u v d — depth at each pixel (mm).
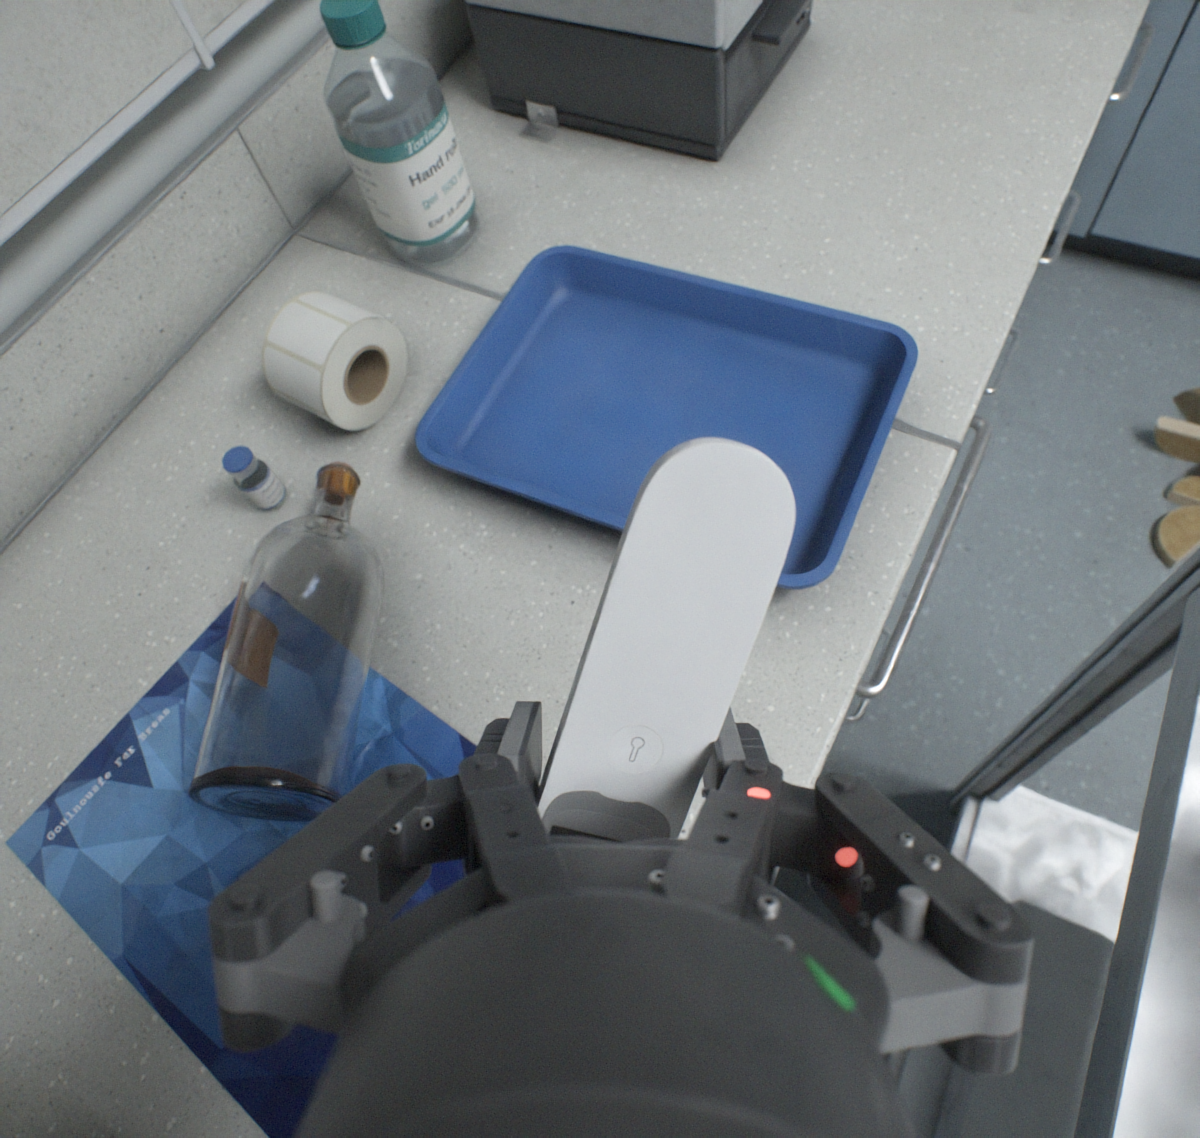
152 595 567
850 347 569
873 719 1363
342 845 154
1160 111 1408
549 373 609
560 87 710
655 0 603
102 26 509
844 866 176
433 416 563
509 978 86
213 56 615
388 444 602
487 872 138
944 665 1390
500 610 527
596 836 213
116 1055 433
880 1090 87
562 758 203
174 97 601
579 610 520
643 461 562
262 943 134
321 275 697
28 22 474
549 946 89
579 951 88
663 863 151
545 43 680
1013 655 1382
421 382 626
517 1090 71
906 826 162
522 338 622
